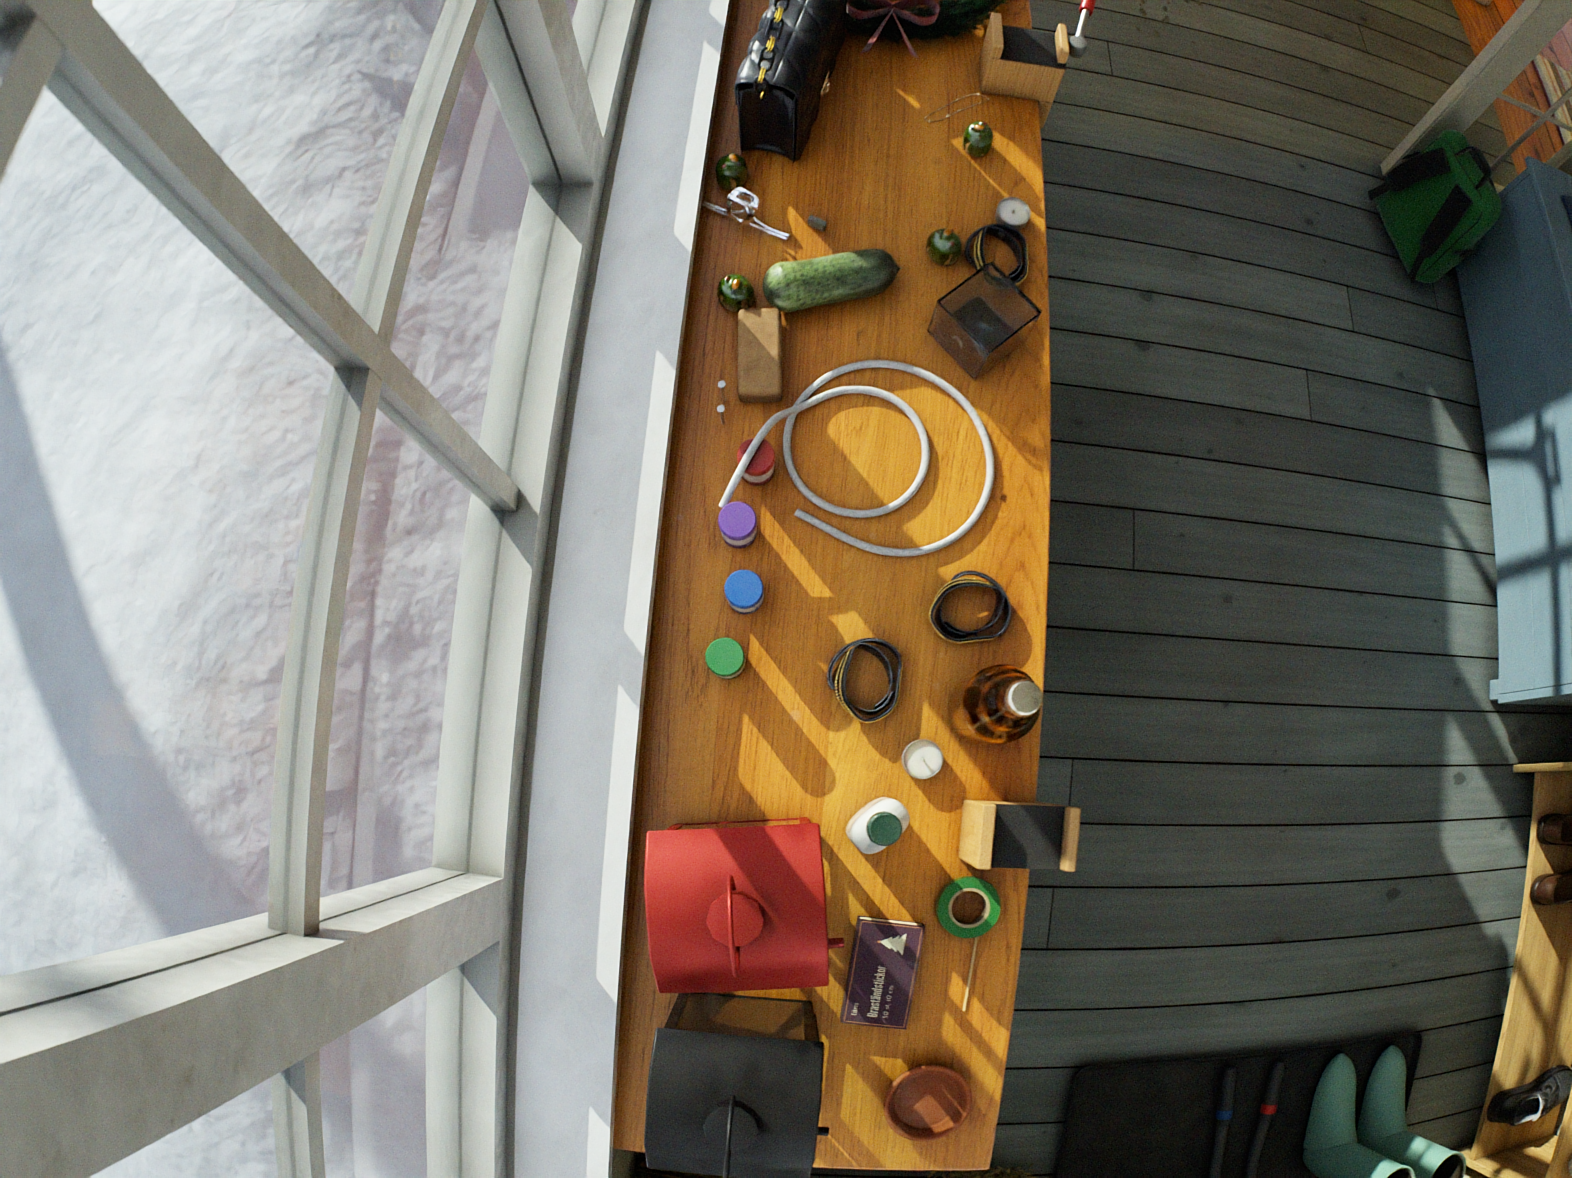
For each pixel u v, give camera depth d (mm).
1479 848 1713
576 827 921
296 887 511
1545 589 1582
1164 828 1741
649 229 1021
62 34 226
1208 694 1781
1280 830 1735
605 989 895
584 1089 877
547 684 943
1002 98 1107
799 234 1074
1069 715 1779
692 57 1062
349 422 556
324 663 537
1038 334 1053
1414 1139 1418
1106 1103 1649
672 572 1013
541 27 720
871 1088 924
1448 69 2059
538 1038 886
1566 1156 1208
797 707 990
